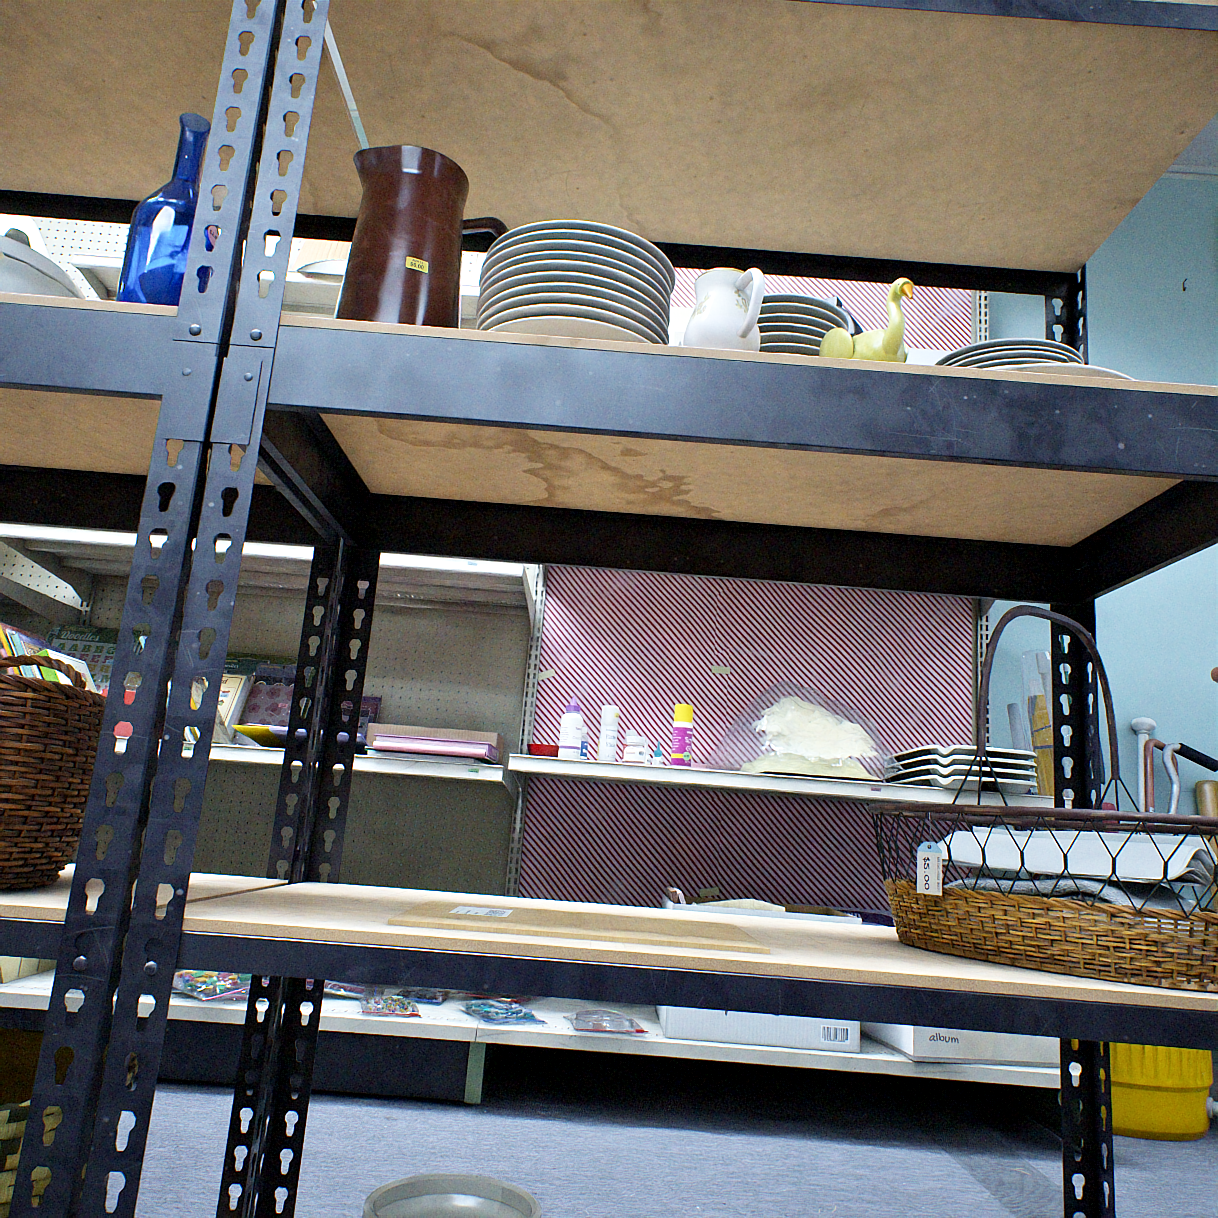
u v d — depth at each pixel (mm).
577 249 909
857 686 2739
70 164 1283
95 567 2589
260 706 2572
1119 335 3040
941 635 2772
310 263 2515
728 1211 1561
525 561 1254
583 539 1273
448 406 825
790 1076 2500
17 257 1088
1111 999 735
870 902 2618
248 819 2640
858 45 995
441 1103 2026
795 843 2647
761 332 1001
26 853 817
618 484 1160
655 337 932
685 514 1250
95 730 902
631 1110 2082
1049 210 1222
